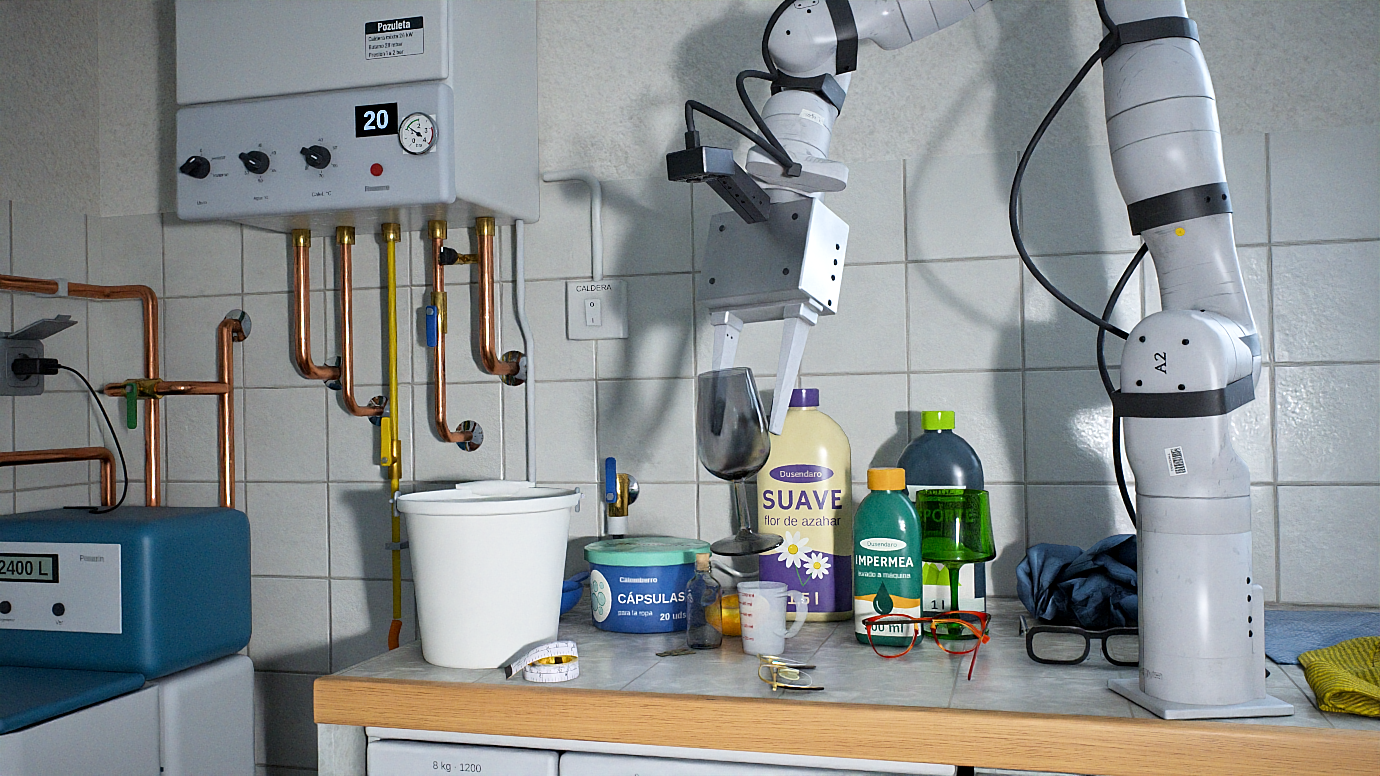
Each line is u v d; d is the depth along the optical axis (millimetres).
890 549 1279
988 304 1588
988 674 1147
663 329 1713
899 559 1276
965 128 1605
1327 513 1474
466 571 1202
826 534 1424
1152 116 1026
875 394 1629
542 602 1238
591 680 1152
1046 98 1576
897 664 1196
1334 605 1472
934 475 1419
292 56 1539
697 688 1113
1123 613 1329
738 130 997
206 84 1575
